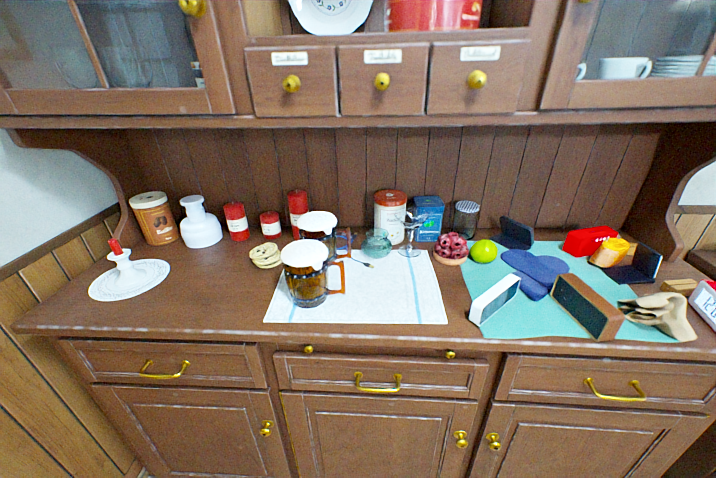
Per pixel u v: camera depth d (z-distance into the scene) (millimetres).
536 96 589
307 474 1053
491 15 774
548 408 789
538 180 988
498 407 800
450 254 897
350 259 937
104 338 776
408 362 737
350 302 775
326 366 765
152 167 1051
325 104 604
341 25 787
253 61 575
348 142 966
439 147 956
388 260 927
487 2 773
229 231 1109
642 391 709
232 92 610
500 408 802
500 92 574
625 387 739
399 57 556
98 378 848
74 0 551
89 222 1038
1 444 817
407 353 753
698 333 677
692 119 583
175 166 1044
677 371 691
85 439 1043
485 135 930
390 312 743
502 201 1031
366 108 602
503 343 668
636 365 691
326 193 1057
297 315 741
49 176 922
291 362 765
